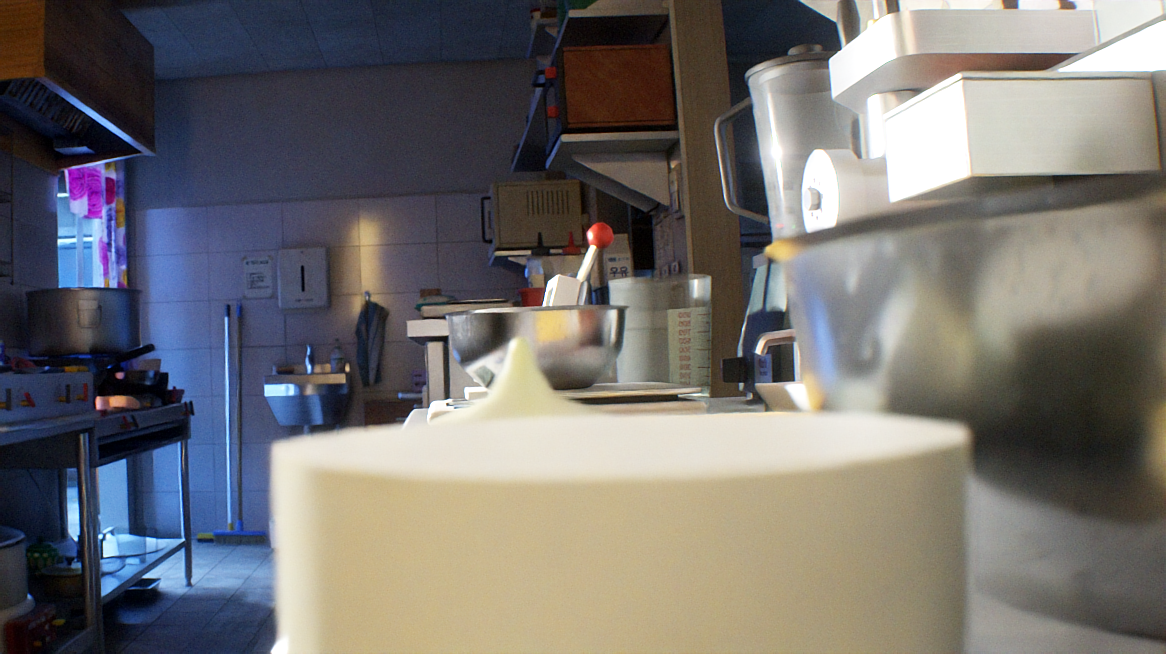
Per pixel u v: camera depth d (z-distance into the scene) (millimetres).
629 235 3484
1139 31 421
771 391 732
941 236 169
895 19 602
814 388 224
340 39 4844
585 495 92
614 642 90
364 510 105
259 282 5323
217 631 3414
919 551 96
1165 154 409
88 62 3498
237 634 3370
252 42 4841
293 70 5349
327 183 5307
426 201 5249
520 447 123
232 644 3245
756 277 1103
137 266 5398
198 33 4669
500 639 94
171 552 3916
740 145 5131
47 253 4254
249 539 5075
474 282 5207
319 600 112
